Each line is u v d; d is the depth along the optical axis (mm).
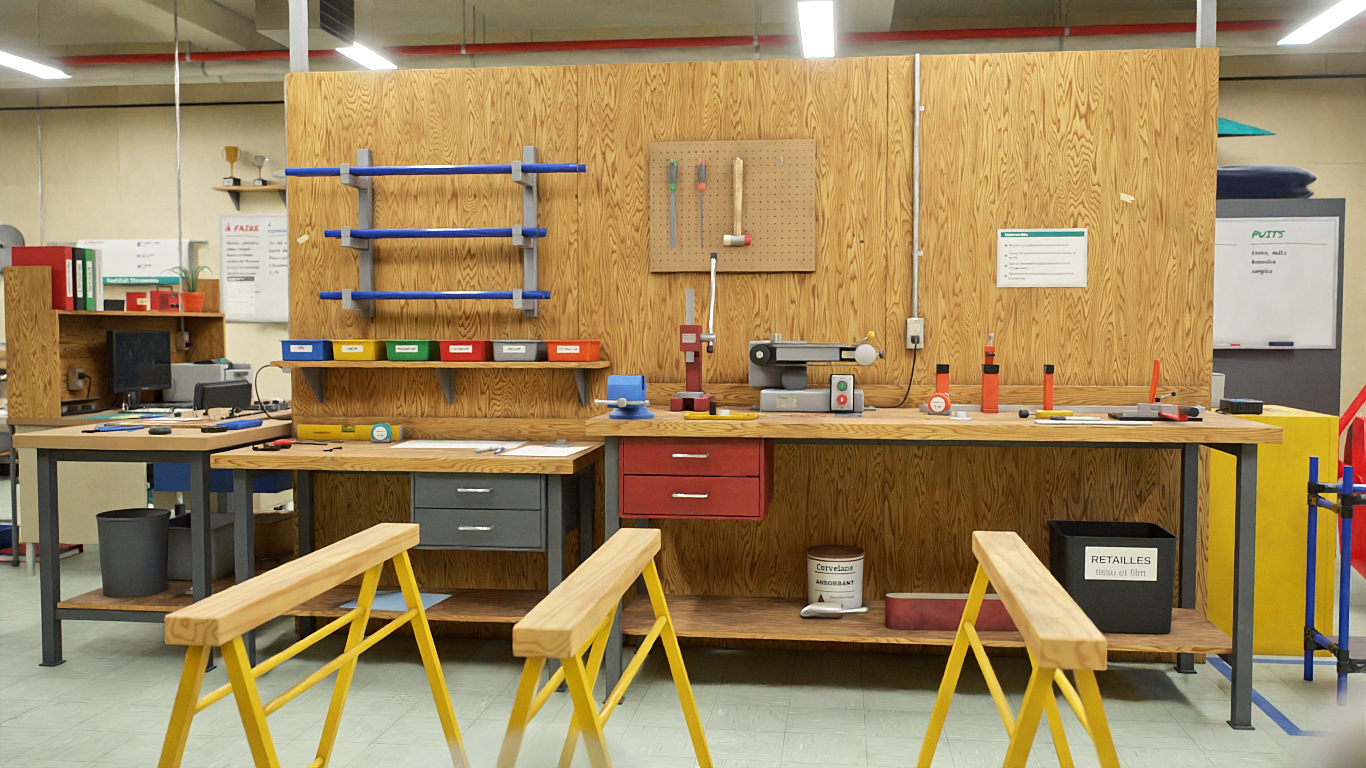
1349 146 7826
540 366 4066
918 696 3692
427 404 4330
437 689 2569
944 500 4117
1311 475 3821
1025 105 4018
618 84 4186
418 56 7835
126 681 3847
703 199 4144
